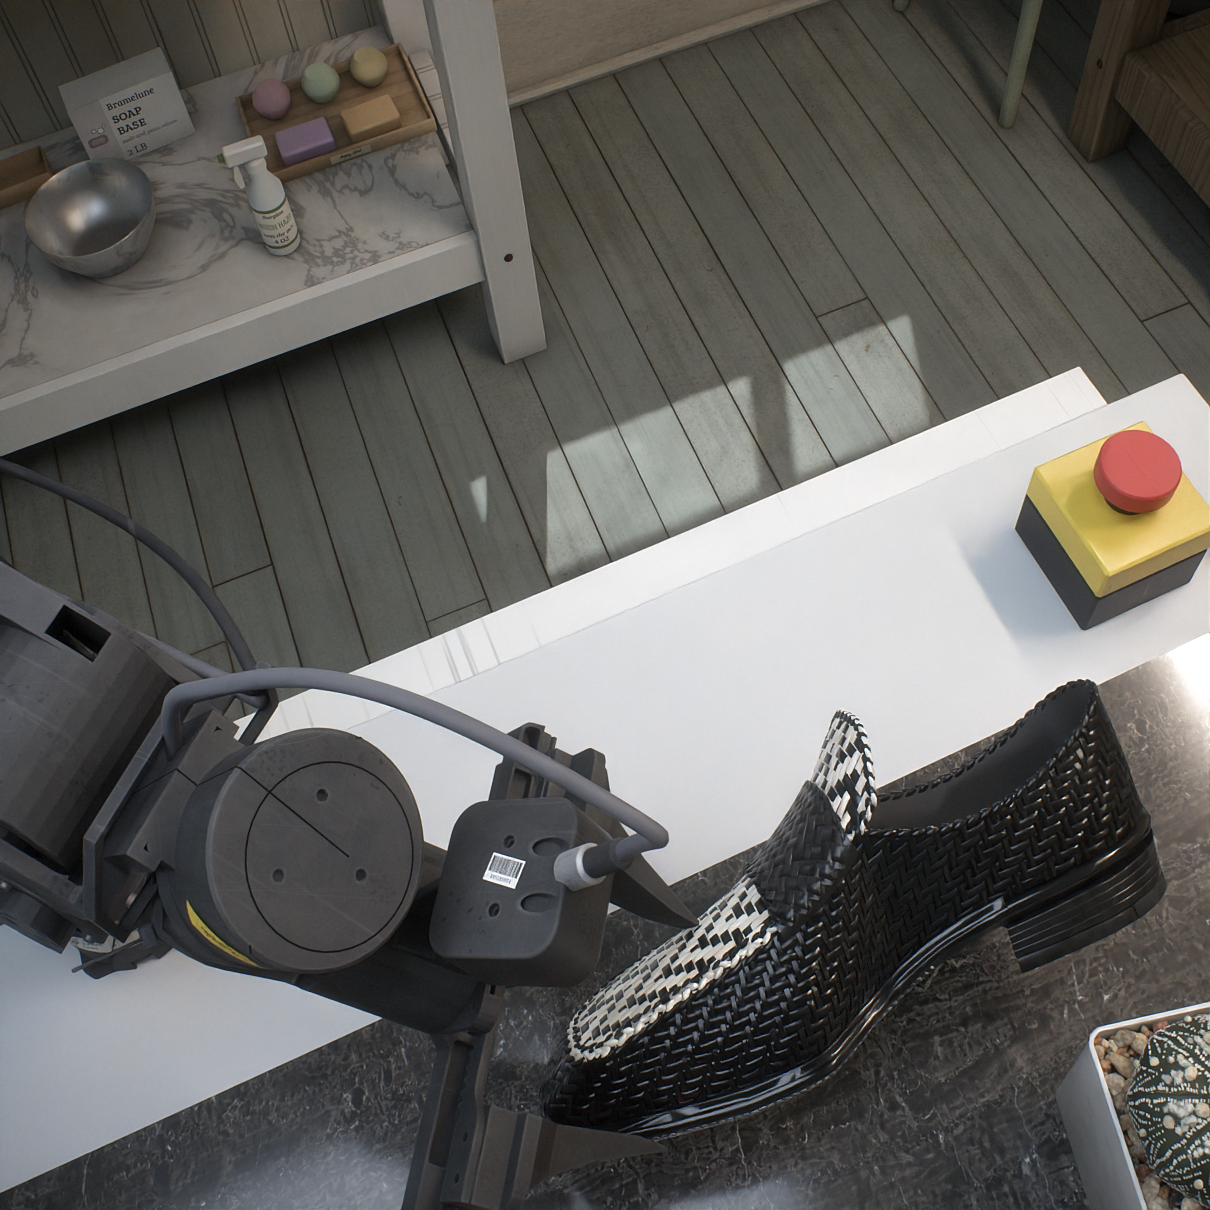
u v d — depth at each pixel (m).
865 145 2.174
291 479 1.902
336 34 2.071
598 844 0.392
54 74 1.936
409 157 1.872
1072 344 1.944
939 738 0.659
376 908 0.360
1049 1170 0.556
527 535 1.832
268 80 1.894
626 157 2.192
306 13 2.023
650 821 0.342
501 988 0.449
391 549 1.833
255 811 0.347
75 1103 0.594
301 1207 0.565
